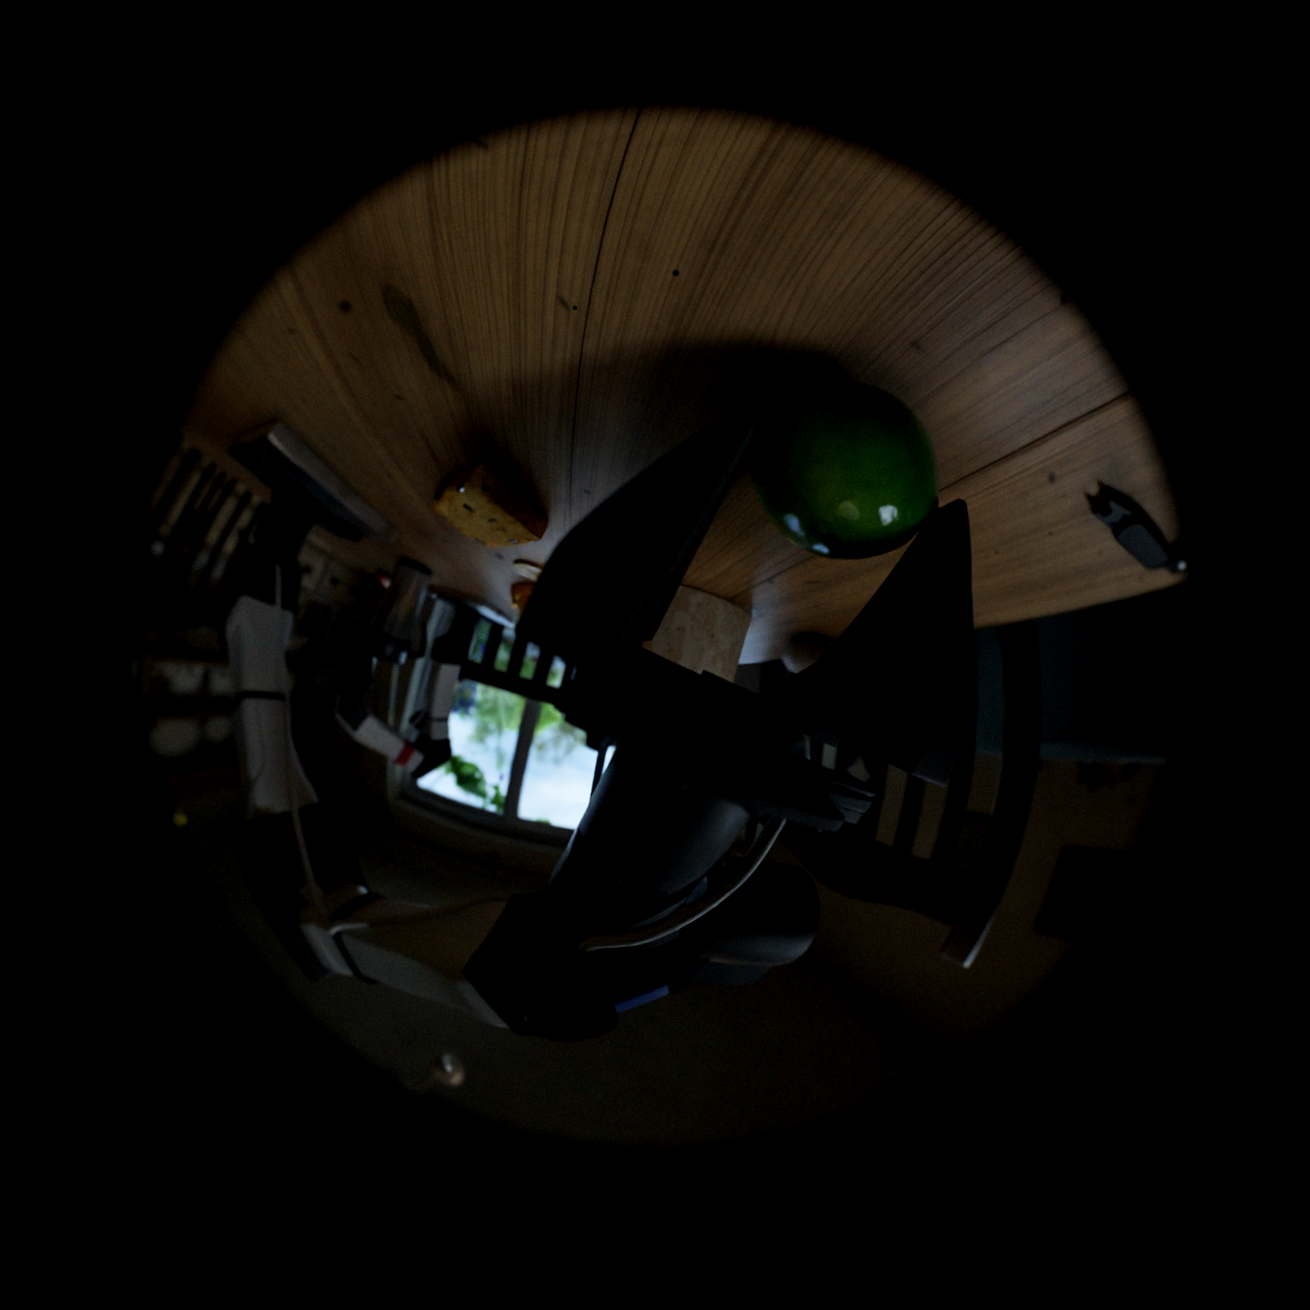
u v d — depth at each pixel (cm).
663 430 9.3
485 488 12.6
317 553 86.3
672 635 23.1
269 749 6.8
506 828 176.3
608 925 6.3
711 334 5.1
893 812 124.2
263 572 8.9
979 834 64.0
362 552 35.9
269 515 8.8
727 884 6.9
